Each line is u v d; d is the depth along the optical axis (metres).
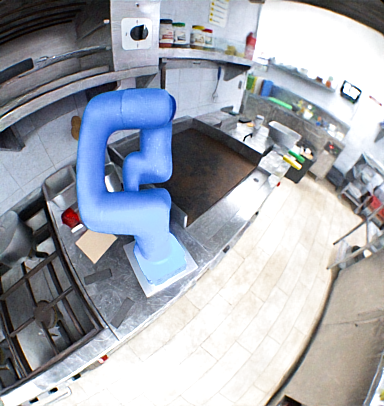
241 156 0.880
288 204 1.911
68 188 0.511
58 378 0.200
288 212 1.827
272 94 2.285
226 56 0.595
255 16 0.661
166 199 0.402
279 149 1.003
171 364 0.846
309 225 1.729
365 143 1.640
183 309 1.131
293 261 1.431
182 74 0.764
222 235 0.565
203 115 1.094
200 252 0.520
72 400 0.461
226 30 0.671
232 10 0.551
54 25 0.182
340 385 0.289
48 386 0.167
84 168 0.233
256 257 1.449
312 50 1.419
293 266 1.397
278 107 2.057
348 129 1.631
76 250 0.472
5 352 0.188
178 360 0.872
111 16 0.160
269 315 1.109
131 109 0.230
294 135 1.042
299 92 2.097
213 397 0.675
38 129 0.426
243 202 0.705
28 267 0.455
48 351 0.364
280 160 0.912
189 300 1.181
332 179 2.231
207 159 0.828
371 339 0.357
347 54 1.037
